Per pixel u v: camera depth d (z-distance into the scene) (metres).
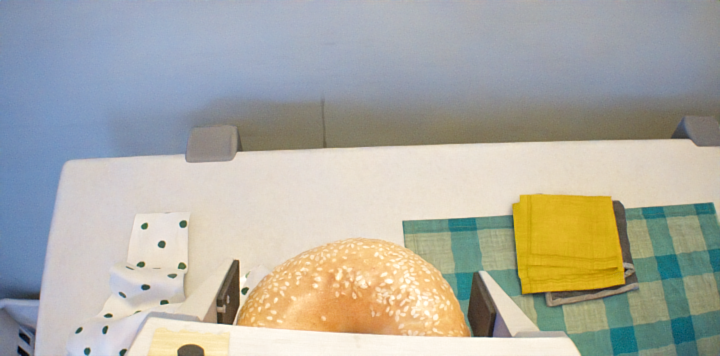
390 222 0.610
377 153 0.653
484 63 0.694
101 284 0.564
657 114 0.788
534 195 0.606
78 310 0.548
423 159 0.650
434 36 0.655
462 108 0.760
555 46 0.674
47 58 0.630
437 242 0.598
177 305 0.495
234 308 0.212
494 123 0.788
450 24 0.641
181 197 0.618
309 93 0.721
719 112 0.788
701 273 0.581
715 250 0.596
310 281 0.212
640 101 0.763
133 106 0.715
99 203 0.611
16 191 0.849
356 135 0.793
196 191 0.623
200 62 0.664
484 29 0.649
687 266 0.586
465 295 0.570
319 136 0.790
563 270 0.565
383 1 0.610
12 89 0.664
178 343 0.135
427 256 0.590
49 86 0.669
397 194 0.627
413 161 0.648
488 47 0.673
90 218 0.602
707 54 0.686
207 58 0.660
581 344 0.544
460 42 0.665
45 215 0.912
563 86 0.733
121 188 0.622
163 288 0.531
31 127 0.728
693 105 0.773
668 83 0.733
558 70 0.708
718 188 0.641
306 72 0.691
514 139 0.820
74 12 0.581
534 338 0.149
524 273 0.569
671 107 0.775
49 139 0.752
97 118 0.727
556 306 0.564
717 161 0.661
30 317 1.176
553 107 0.767
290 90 0.714
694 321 0.553
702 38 0.662
